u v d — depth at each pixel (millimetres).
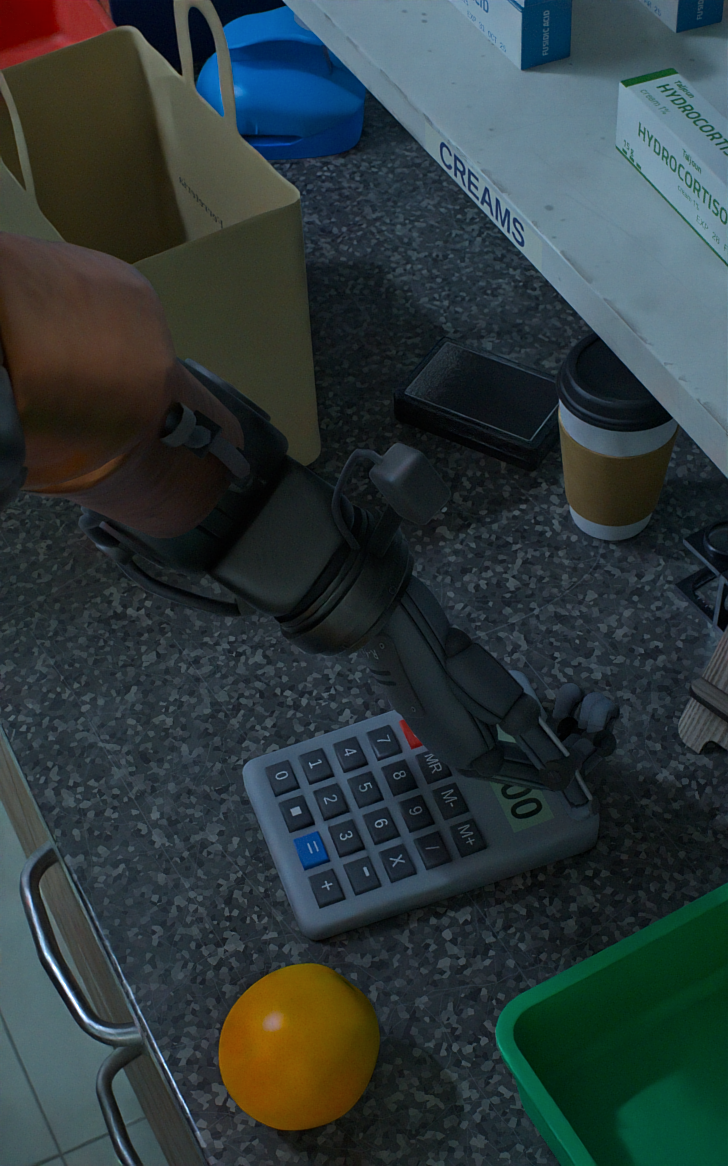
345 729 845
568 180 652
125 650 902
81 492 513
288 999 695
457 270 1090
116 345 472
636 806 826
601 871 804
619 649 888
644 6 734
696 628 895
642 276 613
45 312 445
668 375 583
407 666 730
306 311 904
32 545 952
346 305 1072
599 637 894
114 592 928
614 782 836
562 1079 732
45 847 920
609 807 827
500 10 697
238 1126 729
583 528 936
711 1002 753
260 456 688
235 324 884
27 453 462
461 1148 718
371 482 972
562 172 655
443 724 734
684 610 903
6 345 427
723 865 803
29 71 955
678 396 582
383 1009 763
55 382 447
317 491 706
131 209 1059
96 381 464
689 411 579
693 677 875
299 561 705
